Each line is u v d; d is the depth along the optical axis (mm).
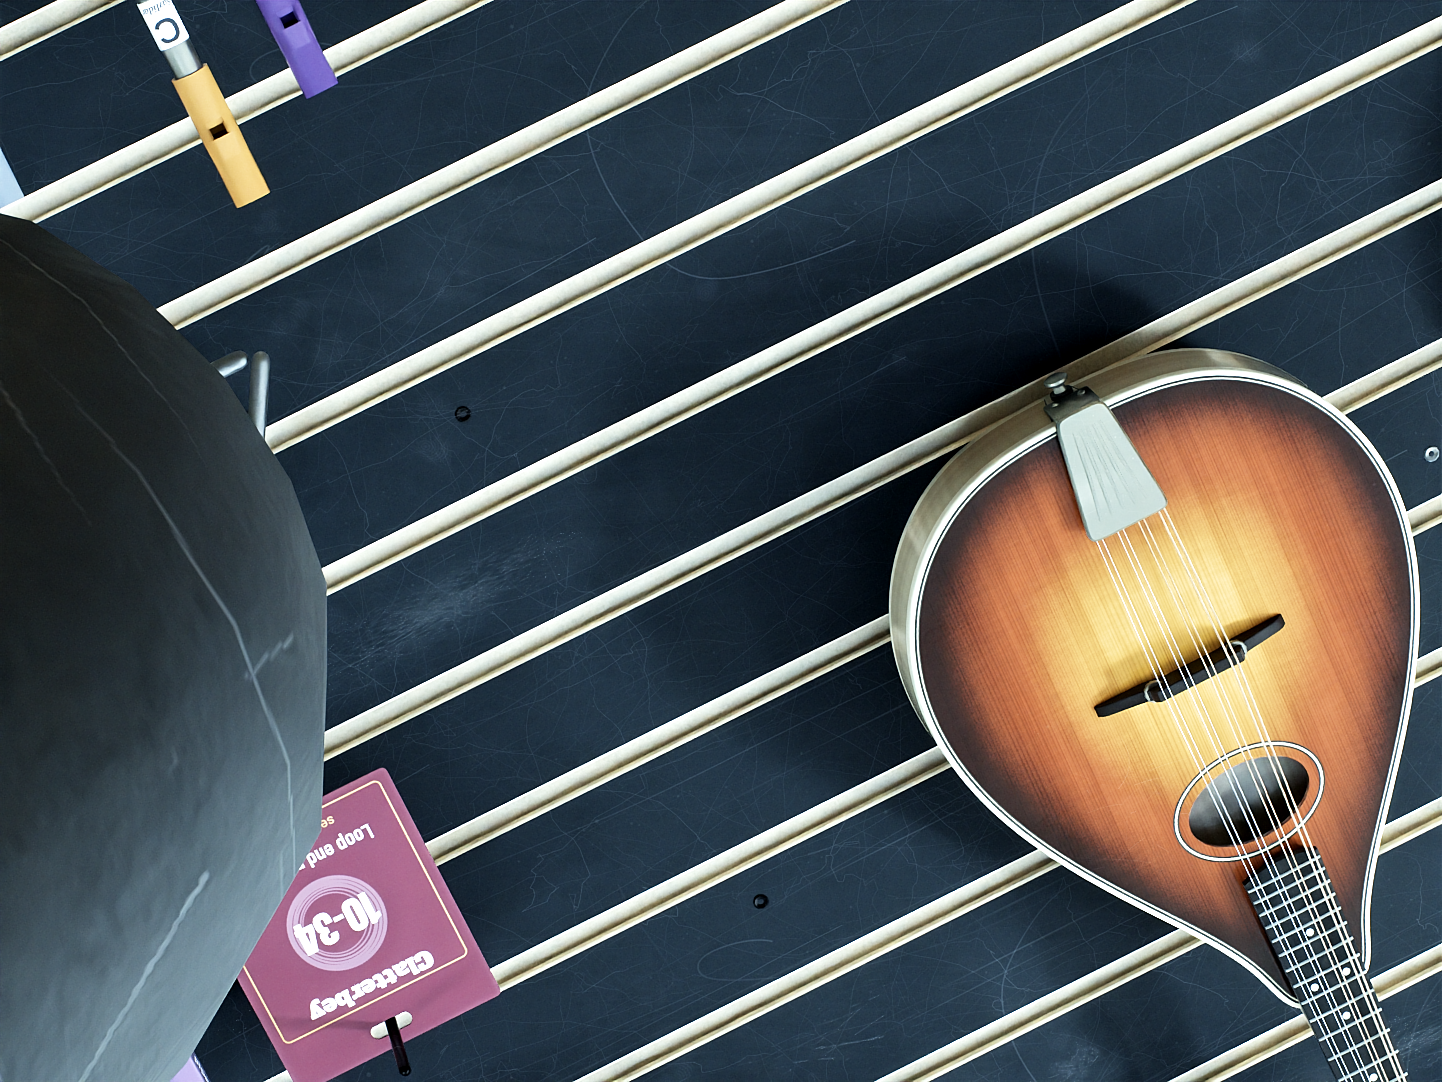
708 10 1994
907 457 2084
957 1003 2151
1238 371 1980
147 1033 72
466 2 1987
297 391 2008
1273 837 2054
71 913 69
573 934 2120
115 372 72
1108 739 2022
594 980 2113
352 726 2071
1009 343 2063
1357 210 2077
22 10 1938
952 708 2002
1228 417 1986
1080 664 2008
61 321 72
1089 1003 2164
